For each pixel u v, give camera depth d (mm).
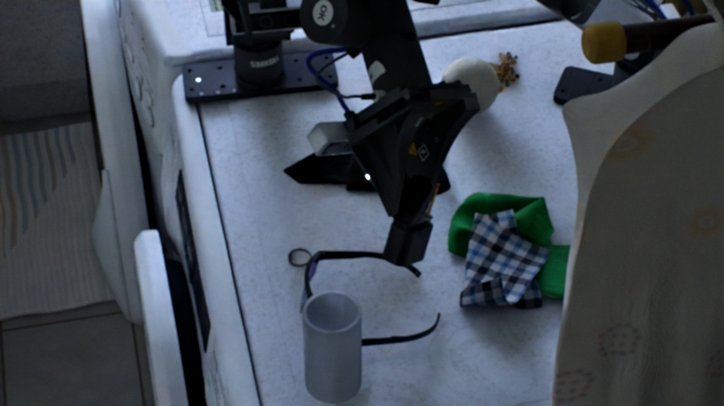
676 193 1323
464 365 1661
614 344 1431
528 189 1865
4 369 2928
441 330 1698
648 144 1281
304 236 1806
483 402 1624
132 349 2962
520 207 1830
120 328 3002
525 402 1624
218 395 1692
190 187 1881
